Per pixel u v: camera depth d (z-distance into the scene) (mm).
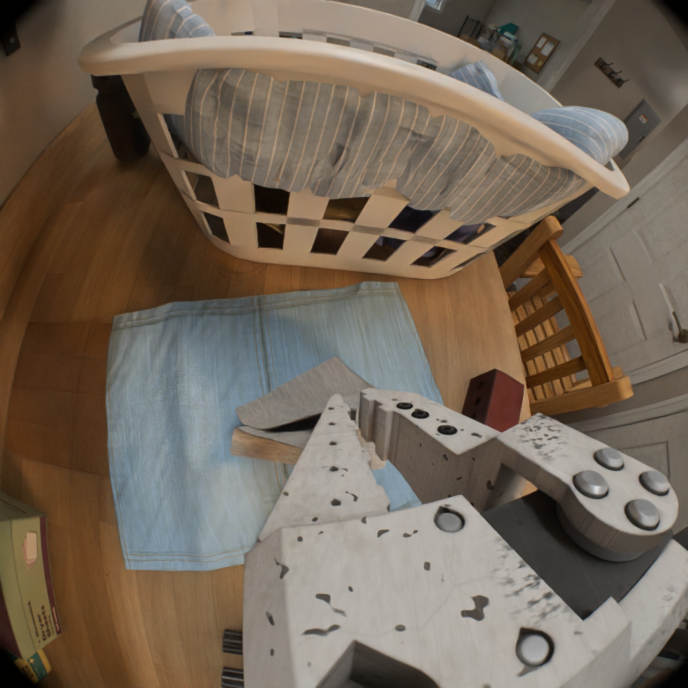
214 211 232
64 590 137
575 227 1351
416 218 328
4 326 212
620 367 974
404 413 78
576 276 1102
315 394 285
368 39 260
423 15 2831
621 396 556
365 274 365
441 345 354
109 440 217
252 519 231
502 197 198
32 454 181
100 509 194
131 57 67
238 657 169
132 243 302
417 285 379
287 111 131
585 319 673
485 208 215
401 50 274
